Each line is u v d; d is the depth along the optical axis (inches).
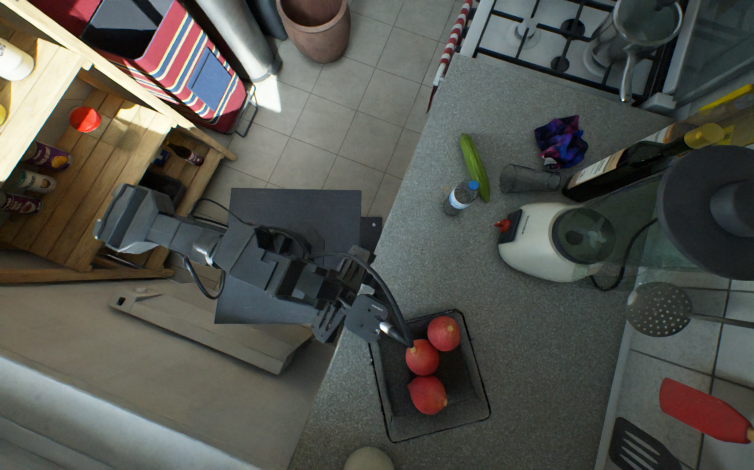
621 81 24.97
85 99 48.03
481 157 27.42
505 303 24.95
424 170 27.25
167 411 25.86
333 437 23.22
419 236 26.09
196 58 48.83
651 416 20.38
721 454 16.35
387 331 12.07
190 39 46.83
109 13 43.70
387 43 70.39
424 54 69.76
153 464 19.56
